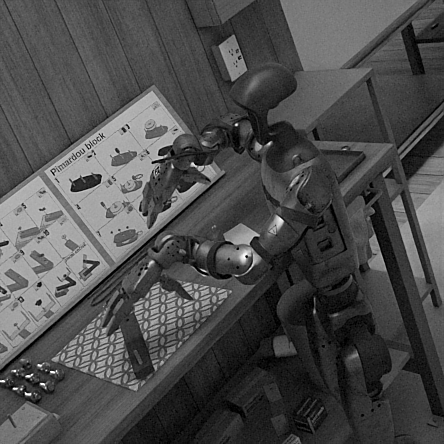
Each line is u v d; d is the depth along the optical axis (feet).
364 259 6.780
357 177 7.036
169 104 8.075
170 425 8.729
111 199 7.518
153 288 6.807
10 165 7.247
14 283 6.920
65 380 6.205
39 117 7.396
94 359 6.267
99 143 7.632
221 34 8.740
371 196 7.410
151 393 5.694
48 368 6.350
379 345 6.132
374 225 7.593
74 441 5.546
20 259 7.002
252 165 8.050
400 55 16.961
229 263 5.512
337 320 6.263
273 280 6.404
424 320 8.035
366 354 6.090
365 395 6.157
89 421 5.666
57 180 7.352
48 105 7.446
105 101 7.848
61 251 7.175
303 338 7.886
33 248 7.078
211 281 6.566
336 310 6.282
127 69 7.983
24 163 7.336
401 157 12.067
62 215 7.276
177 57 8.376
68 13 7.499
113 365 6.100
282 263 6.455
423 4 12.184
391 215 7.533
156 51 8.195
